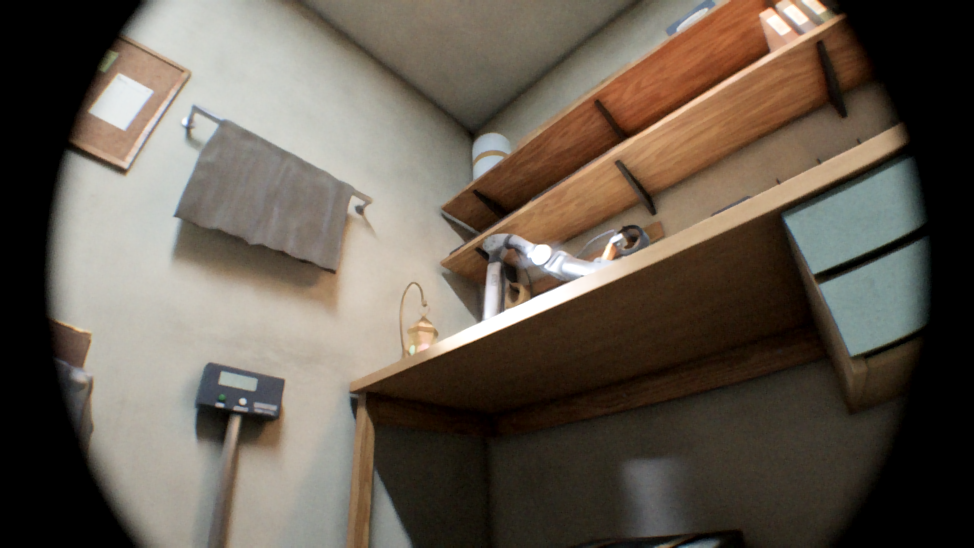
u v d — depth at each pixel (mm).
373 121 1805
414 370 1004
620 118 1478
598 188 1343
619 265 654
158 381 827
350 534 963
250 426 946
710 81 1337
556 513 1218
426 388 1153
